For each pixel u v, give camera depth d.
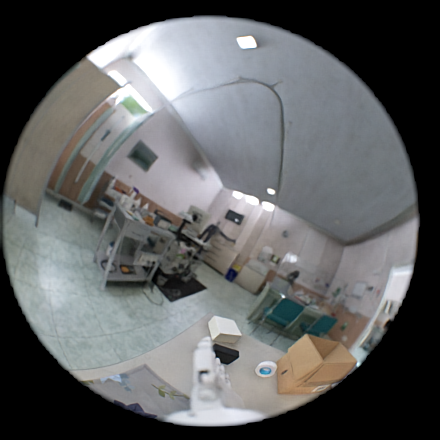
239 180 3.643
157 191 3.126
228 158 2.870
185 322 1.037
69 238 0.832
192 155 3.476
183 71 0.809
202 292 2.017
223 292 2.482
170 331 0.798
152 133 2.183
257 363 0.162
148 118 1.348
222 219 5.058
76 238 0.961
